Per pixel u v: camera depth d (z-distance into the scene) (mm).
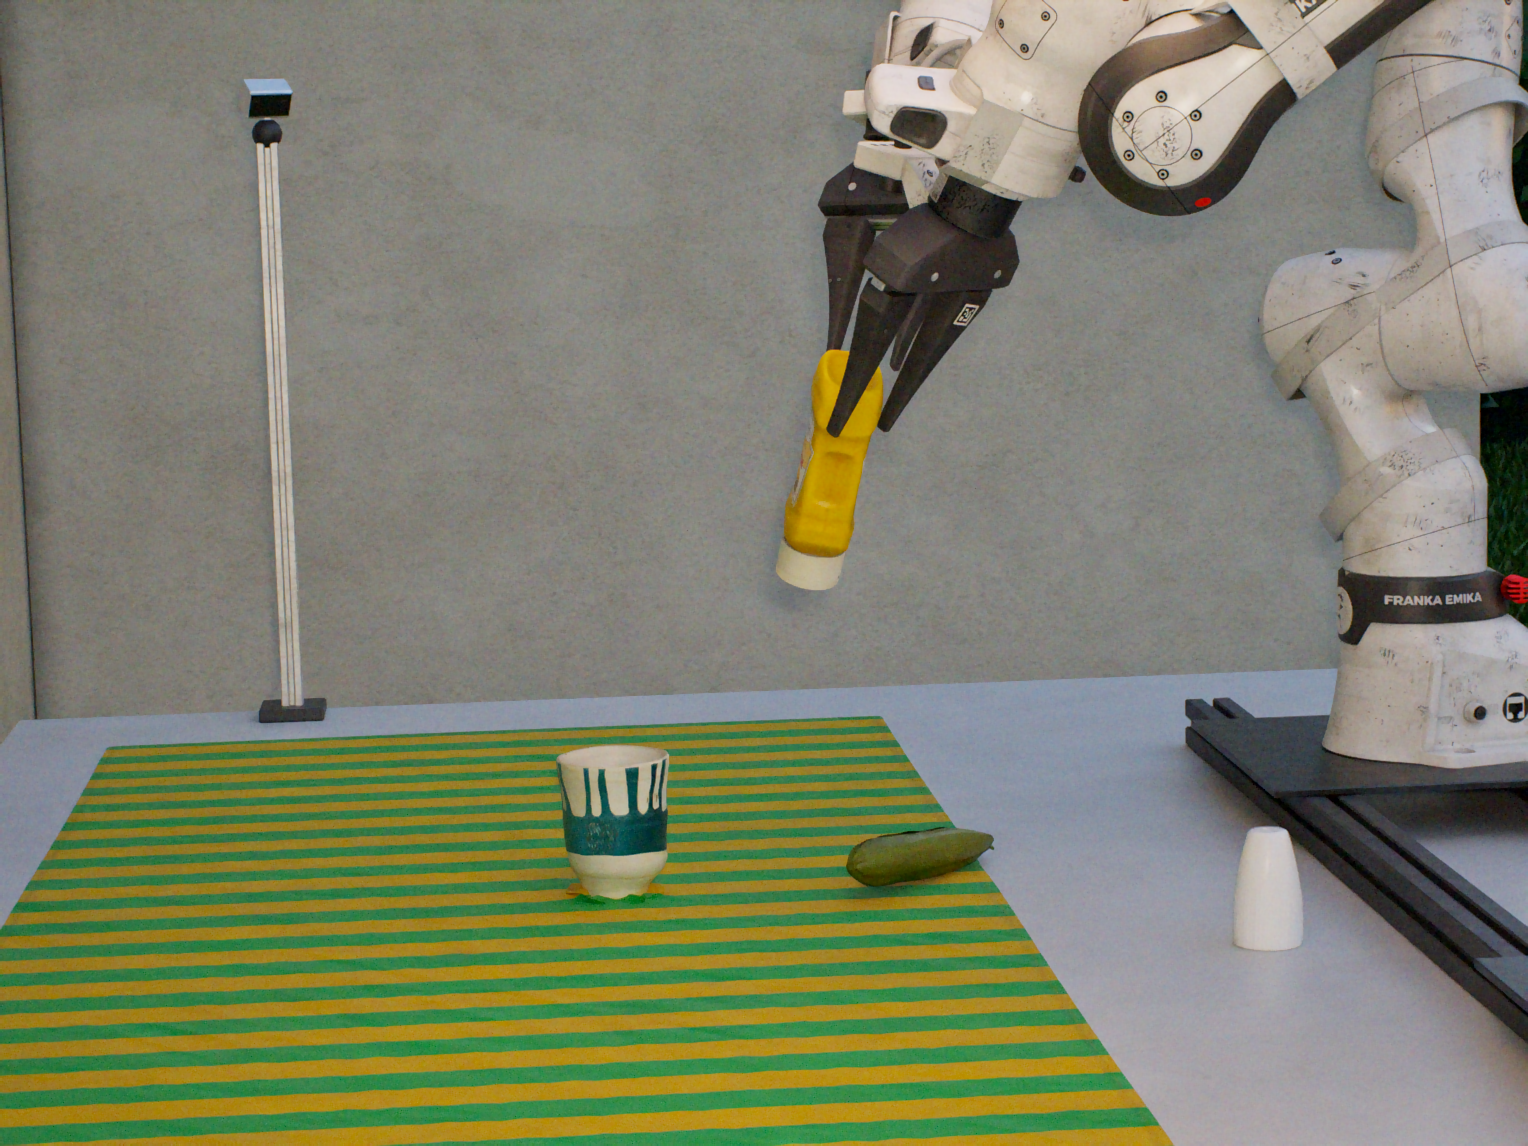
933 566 4557
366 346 4439
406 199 4419
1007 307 4520
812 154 4465
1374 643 2590
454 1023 2074
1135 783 2755
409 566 4484
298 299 4422
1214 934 2251
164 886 2467
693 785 2789
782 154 4461
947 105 1966
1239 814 2626
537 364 4465
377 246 4423
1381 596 2578
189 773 2895
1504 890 2354
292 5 4370
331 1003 2128
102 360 4406
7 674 4187
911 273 1995
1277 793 2487
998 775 2803
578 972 2190
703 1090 1918
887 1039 2014
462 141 4416
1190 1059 1959
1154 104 1848
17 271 4380
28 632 4420
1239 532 4594
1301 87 1836
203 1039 2052
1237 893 2213
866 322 2026
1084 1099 1883
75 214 4378
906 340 2176
